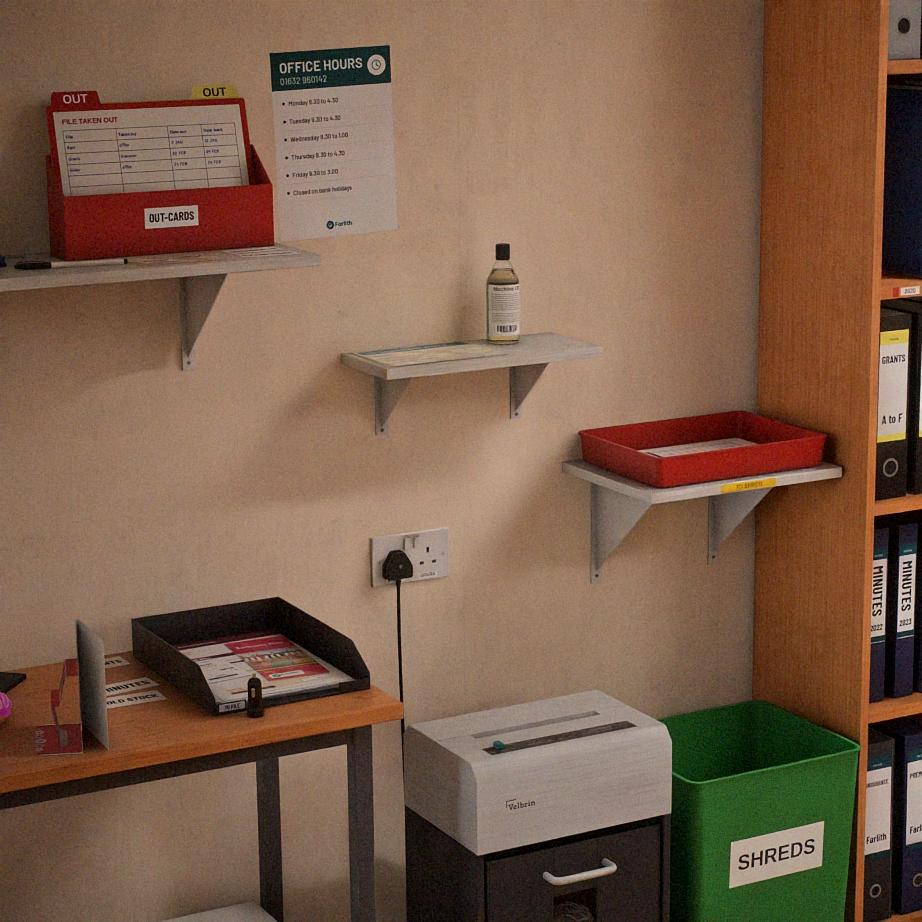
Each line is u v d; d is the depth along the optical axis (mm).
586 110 3866
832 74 3828
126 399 3564
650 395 4036
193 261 3330
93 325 3516
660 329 4020
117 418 3563
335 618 3815
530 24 3784
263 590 3741
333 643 3517
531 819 3574
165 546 3642
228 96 3515
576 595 4039
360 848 3410
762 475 3850
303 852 3869
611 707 3776
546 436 3948
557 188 3867
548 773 3573
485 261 3826
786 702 4150
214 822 3777
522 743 3607
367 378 3760
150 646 3514
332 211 3673
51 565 3556
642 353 4012
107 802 3677
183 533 3653
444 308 3805
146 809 3712
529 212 3849
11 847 3611
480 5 3733
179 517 3645
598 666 4091
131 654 3604
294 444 3718
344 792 3886
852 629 3951
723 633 4212
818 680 4056
